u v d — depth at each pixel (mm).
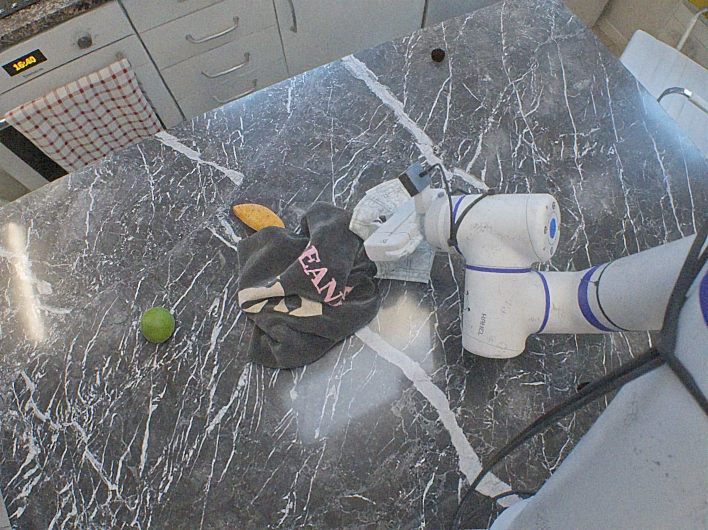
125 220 878
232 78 1431
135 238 864
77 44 994
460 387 772
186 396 758
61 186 905
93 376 766
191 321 806
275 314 768
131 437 731
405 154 941
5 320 798
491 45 1062
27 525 670
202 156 934
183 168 923
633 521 206
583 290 553
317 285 745
